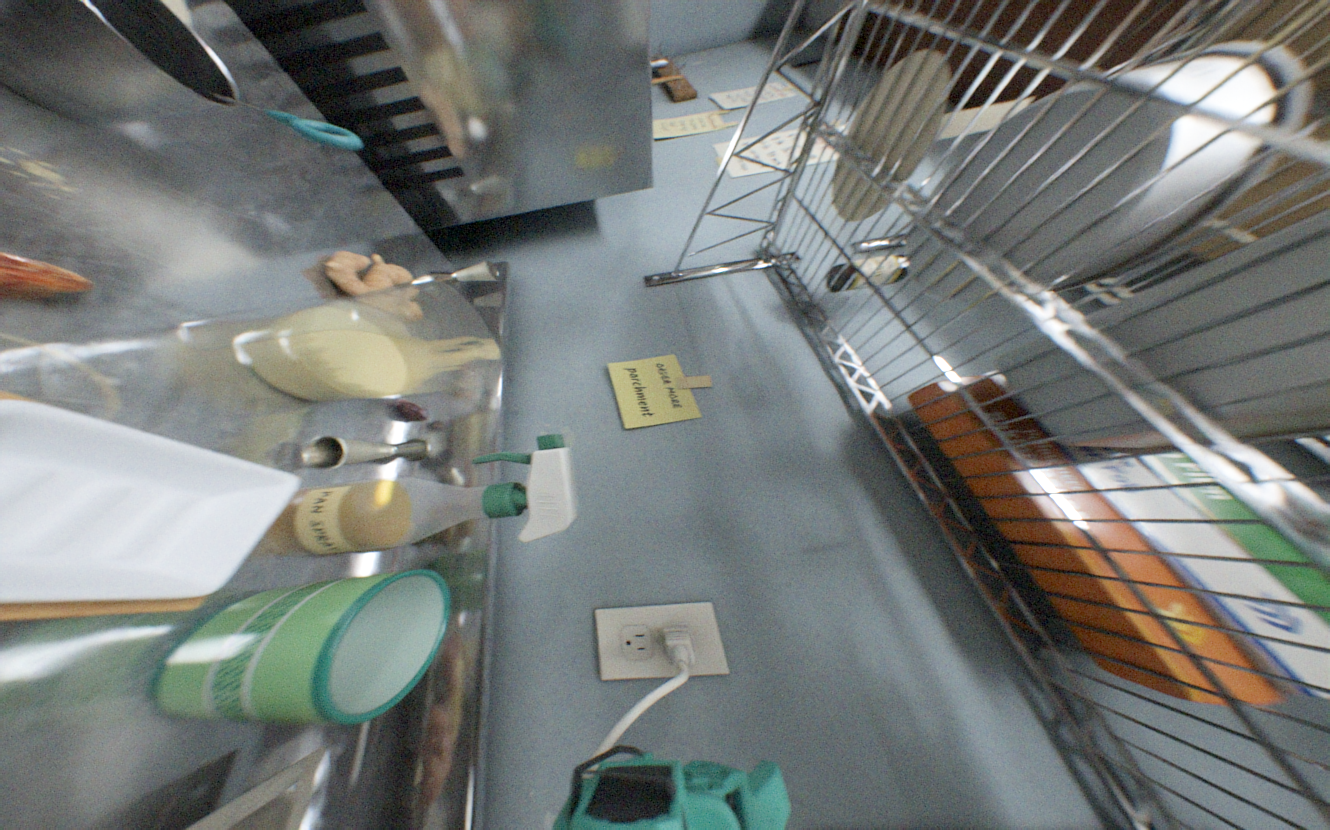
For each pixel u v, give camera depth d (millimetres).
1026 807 214
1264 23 279
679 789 94
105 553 141
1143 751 206
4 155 150
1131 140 162
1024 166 202
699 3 987
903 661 258
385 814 224
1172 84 152
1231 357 147
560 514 206
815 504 325
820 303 456
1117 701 231
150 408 178
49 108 165
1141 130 158
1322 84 262
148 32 167
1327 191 268
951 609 269
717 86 908
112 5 158
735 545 317
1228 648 190
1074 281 221
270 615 169
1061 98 182
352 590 178
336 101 384
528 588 323
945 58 232
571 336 493
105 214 177
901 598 278
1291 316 132
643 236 597
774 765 153
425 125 414
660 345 459
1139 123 158
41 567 125
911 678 252
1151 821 204
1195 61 159
